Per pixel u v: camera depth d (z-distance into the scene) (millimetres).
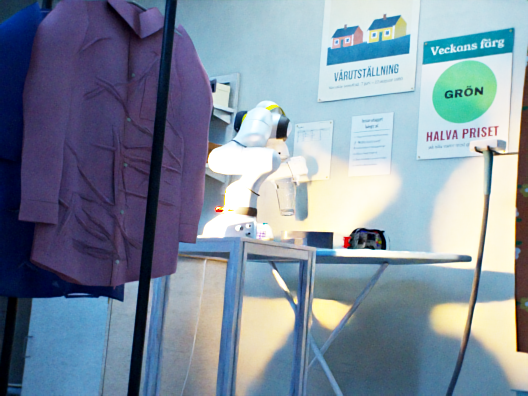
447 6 4226
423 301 4066
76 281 2327
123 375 4253
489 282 3895
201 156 2565
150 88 2464
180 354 4494
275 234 4619
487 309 3882
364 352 4206
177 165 2512
